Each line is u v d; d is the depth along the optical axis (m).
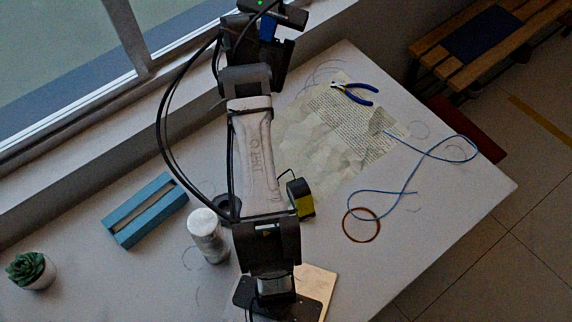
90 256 1.041
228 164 0.654
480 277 1.742
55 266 1.019
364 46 1.547
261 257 0.614
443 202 1.099
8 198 1.004
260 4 0.733
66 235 1.067
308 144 1.186
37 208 1.051
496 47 1.761
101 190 1.126
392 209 1.092
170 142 1.208
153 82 1.129
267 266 0.623
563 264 1.764
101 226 1.077
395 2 1.466
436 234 1.059
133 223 1.027
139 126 1.096
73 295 0.997
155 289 1.002
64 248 1.051
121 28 0.961
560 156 2.007
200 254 1.041
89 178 1.096
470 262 1.772
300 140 1.192
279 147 1.182
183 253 1.042
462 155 1.165
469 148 1.175
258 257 0.598
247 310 0.967
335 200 1.105
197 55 0.638
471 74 1.695
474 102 2.160
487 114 2.124
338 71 1.309
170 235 1.064
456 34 1.796
